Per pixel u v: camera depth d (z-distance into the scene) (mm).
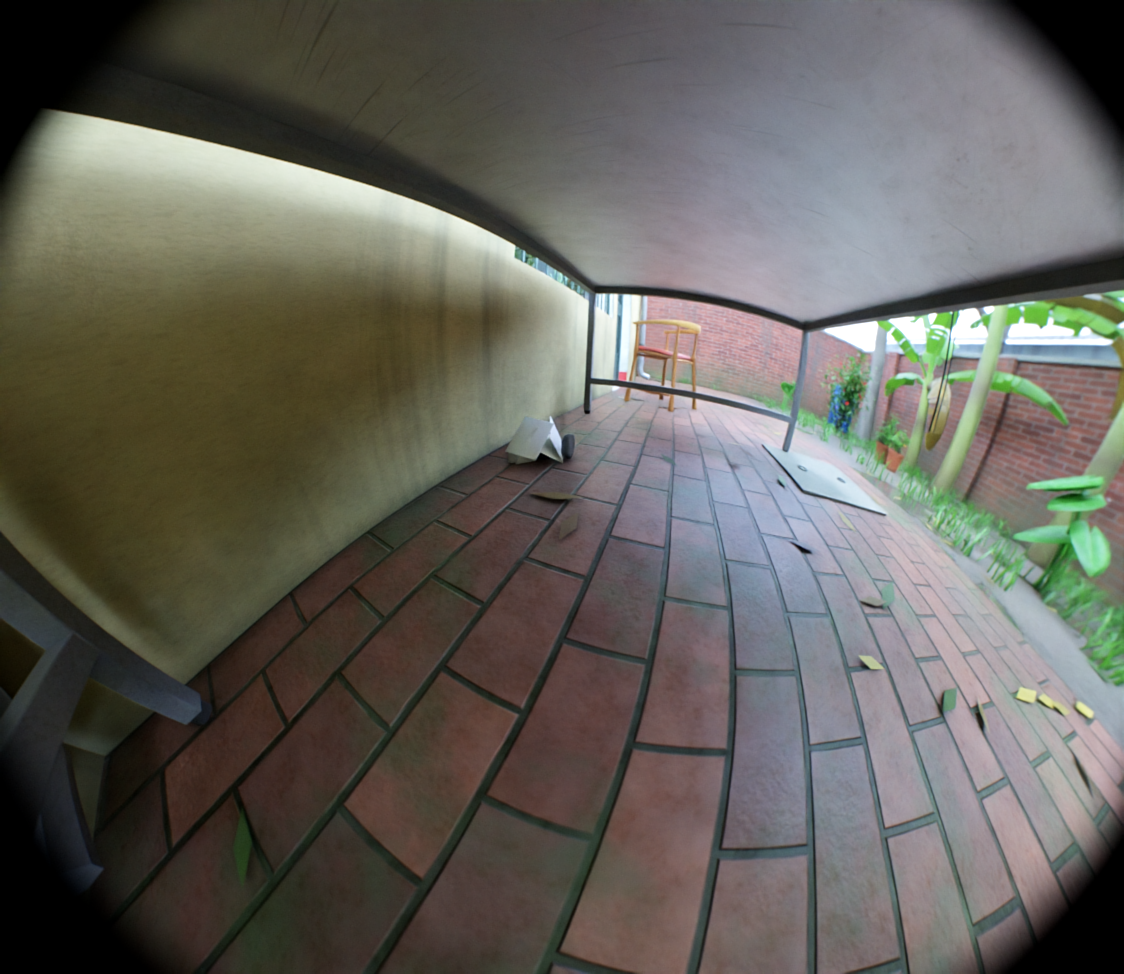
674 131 104
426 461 629
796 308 661
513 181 257
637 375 5501
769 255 382
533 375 1070
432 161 146
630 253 651
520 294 805
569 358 1390
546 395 1233
